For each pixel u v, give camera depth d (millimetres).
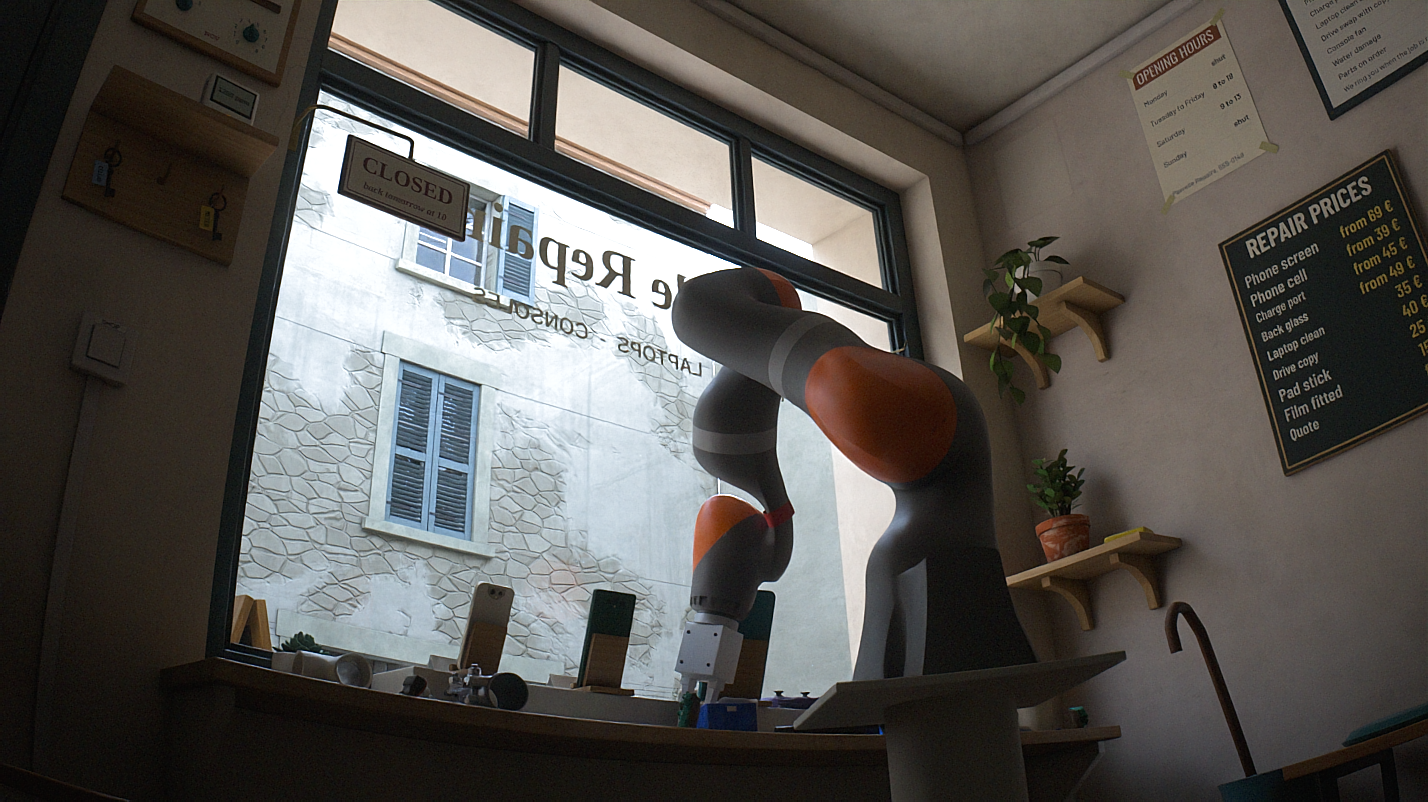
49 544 1163
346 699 1124
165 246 1521
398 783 1285
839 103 2979
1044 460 2499
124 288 1440
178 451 1366
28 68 1506
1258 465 2202
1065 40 3043
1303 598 1972
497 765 1397
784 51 2925
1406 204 2186
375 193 1824
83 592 1158
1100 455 2516
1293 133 2501
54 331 1330
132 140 1555
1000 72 3129
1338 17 2514
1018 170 3114
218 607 1363
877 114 3081
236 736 1180
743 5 2871
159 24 1693
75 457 1246
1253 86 2643
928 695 1150
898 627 1220
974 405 1440
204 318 1505
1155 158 2779
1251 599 2059
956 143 3271
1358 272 2209
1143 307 2616
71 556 1175
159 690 1149
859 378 1412
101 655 1124
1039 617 2376
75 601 1144
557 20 2547
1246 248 2452
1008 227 3052
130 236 1489
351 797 1228
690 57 2665
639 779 1526
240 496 1488
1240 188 2552
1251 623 2030
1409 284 2103
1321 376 2169
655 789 1531
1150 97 2872
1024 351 2735
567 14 2534
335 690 1122
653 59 2663
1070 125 3041
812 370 1520
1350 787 1663
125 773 1045
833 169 2989
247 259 1608
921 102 3208
